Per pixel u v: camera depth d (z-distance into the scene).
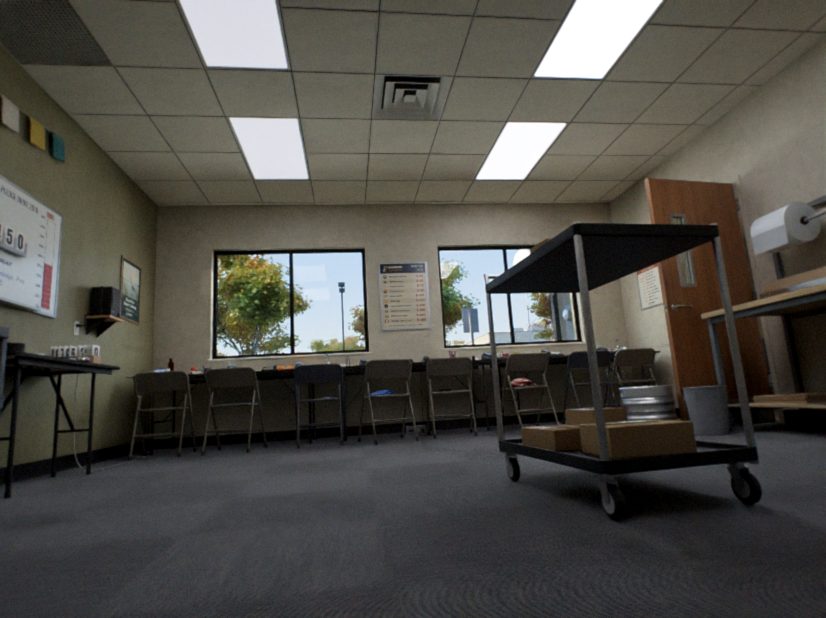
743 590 0.908
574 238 1.555
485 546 1.263
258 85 3.774
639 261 1.914
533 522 1.466
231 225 5.926
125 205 4.989
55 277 3.716
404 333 5.954
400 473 2.588
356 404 5.730
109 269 4.602
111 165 4.716
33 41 3.219
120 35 3.195
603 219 6.577
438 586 1.015
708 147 4.805
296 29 3.234
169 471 3.291
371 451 3.800
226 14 3.085
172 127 4.260
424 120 4.386
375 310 5.960
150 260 5.580
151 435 4.340
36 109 3.580
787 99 3.940
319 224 6.067
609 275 2.124
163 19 3.086
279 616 0.917
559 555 1.160
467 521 1.523
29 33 3.149
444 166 5.286
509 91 4.038
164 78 3.631
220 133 4.398
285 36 3.300
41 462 3.489
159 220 5.827
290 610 0.940
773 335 4.147
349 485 2.311
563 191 6.147
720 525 1.322
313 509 1.831
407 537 1.387
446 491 2.023
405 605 0.932
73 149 4.056
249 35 3.271
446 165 5.266
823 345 3.714
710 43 3.608
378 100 4.098
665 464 1.457
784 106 3.969
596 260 1.860
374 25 3.240
